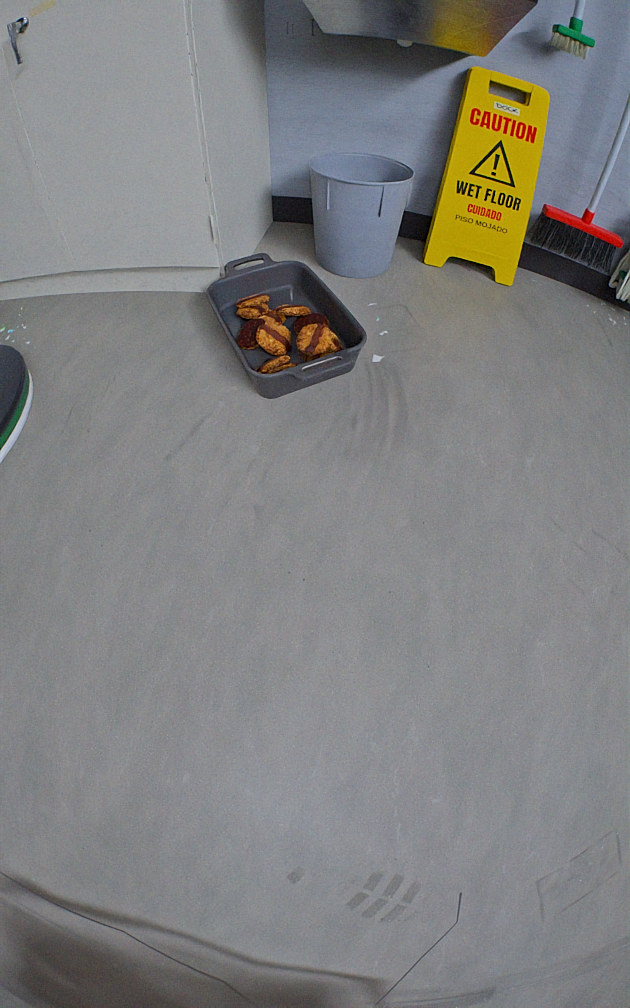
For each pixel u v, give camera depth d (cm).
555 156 68.2
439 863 42.5
